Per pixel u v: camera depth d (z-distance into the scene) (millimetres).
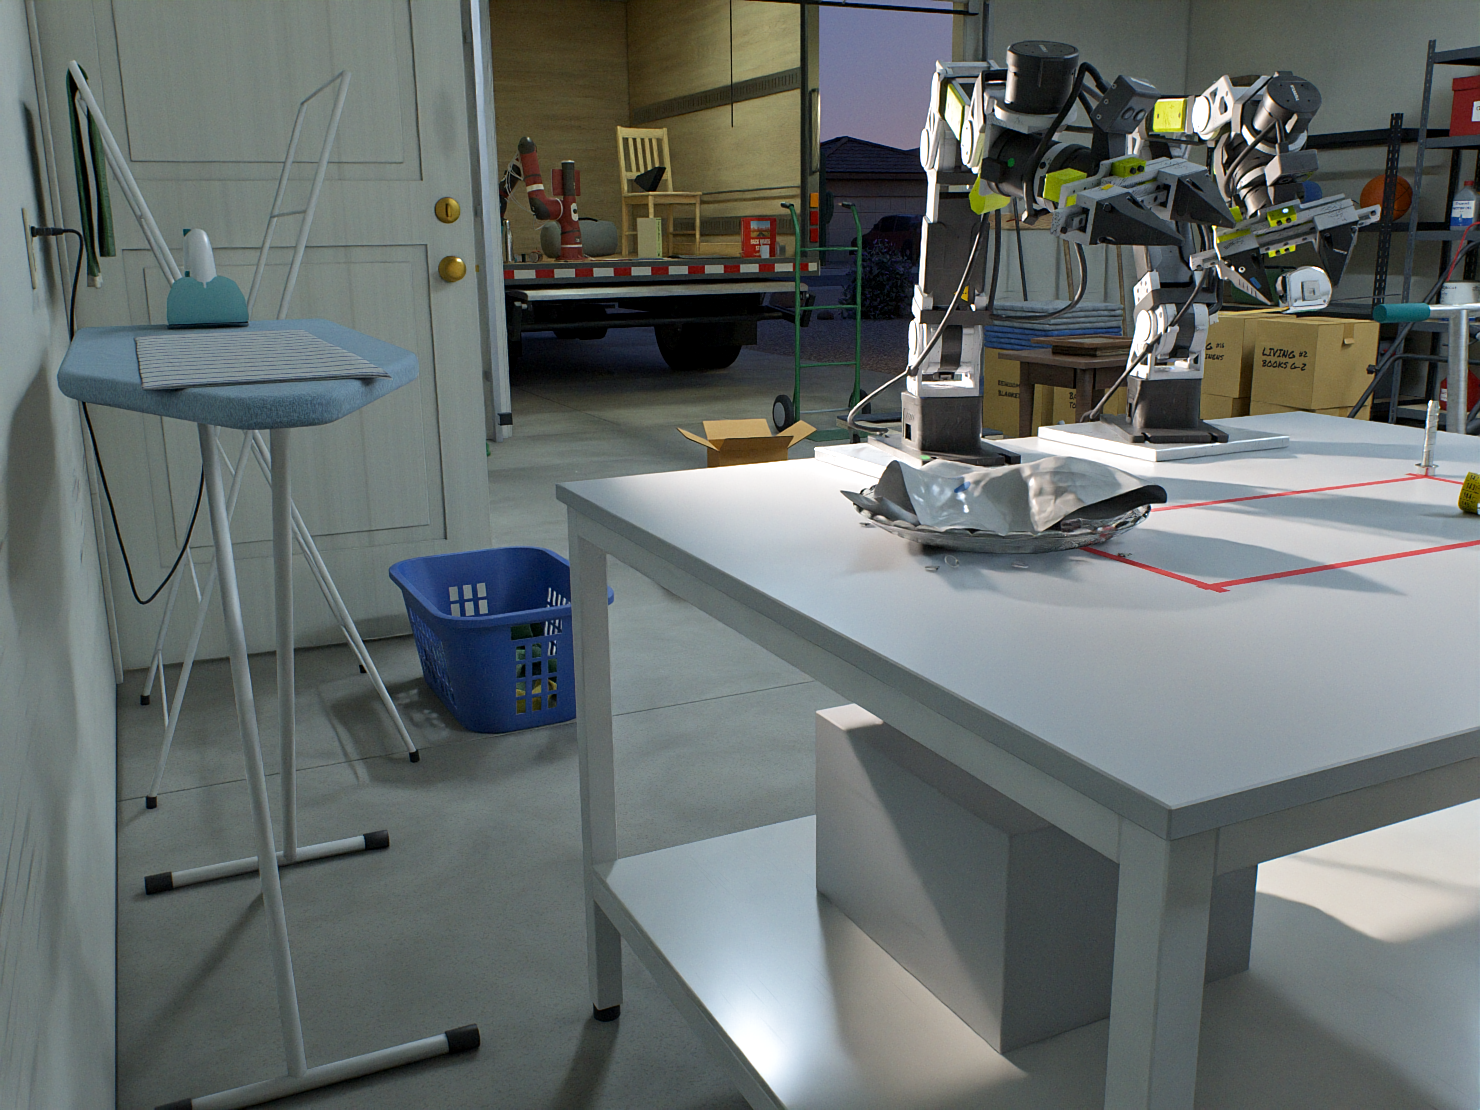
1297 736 762
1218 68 7754
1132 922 724
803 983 1385
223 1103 1532
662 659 3168
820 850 1560
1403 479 1522
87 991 1393
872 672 933
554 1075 1605
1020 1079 1224
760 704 2857
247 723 1705
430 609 2650
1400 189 6398
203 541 3122
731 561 1186
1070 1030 1297
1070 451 1744
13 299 1543
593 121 11224
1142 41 7809
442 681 2813
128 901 2041
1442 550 1189
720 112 9679
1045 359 4646
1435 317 2240
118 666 3035
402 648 3280
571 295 7746
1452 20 6384
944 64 1437
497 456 6111
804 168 8586
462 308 3239
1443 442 1776
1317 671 873
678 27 10197
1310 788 717
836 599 1059
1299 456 1683
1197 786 696
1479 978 1376
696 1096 1562
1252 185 1481
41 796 1185
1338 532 1265
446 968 1843
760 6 8914
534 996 1772
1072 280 7786
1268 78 1465
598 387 8806
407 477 3279
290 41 2962
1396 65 6688
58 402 2177
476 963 1855
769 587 1097
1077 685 852
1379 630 959
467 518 3359
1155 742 756
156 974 1837
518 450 6274
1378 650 914
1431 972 1388
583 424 7102
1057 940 1261
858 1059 1257
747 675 3045
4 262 1483
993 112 1175
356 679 3054
